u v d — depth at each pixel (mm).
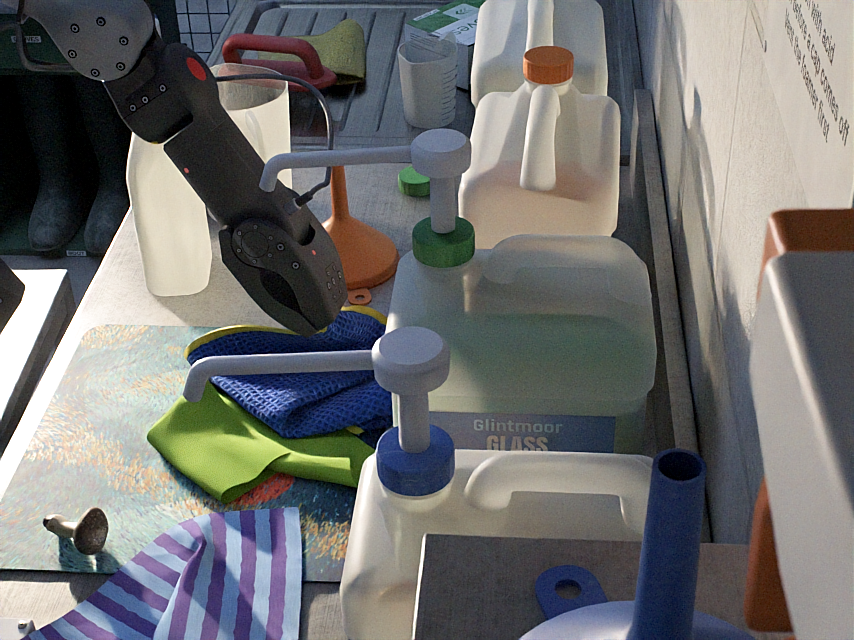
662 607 376
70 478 1141
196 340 1250
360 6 2015
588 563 500
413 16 1981
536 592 484
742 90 841
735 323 848
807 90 618
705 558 500
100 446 1175
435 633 474
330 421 1169
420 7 2007
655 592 374
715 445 927
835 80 561
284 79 1184
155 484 1132
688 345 1101
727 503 865
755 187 782
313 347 1265
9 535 1086
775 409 172
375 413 1166
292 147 1633
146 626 1002
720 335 915
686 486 350
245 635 991
